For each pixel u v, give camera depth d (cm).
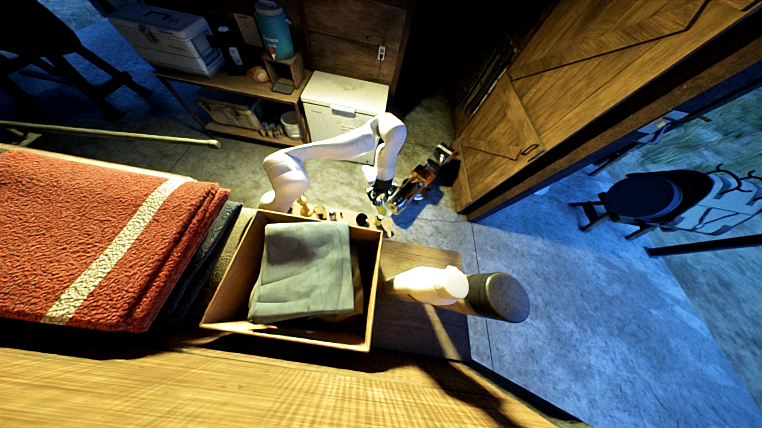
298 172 42.1
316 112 178.1
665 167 323.1
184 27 139.2
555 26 129.3
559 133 115.5
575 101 109.1
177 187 27.3
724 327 196.0
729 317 202.2
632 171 306.2
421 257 45.0
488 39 243.3
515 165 145.6
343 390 19.6
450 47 398.2
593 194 268.7
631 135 95.4
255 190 206.2
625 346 175.0
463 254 199.7
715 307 205.9
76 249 21.9
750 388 170.8
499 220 226.7
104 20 330.6
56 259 21.1
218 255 29.7
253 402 15.5
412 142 275.1
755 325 201.4
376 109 168.5
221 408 14.3
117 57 286.4
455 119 307.8
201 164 213.7
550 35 132.1
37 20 166.3
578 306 187.8
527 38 169.7
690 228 174.8
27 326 22.2
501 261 201.1
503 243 212.1
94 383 14.8
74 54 277.8
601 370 163.1
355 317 37.0
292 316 25.9
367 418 15.8
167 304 24.8
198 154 219.7
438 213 220.9
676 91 81.5
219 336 29.0
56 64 186.3
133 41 146.5
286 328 29.3
